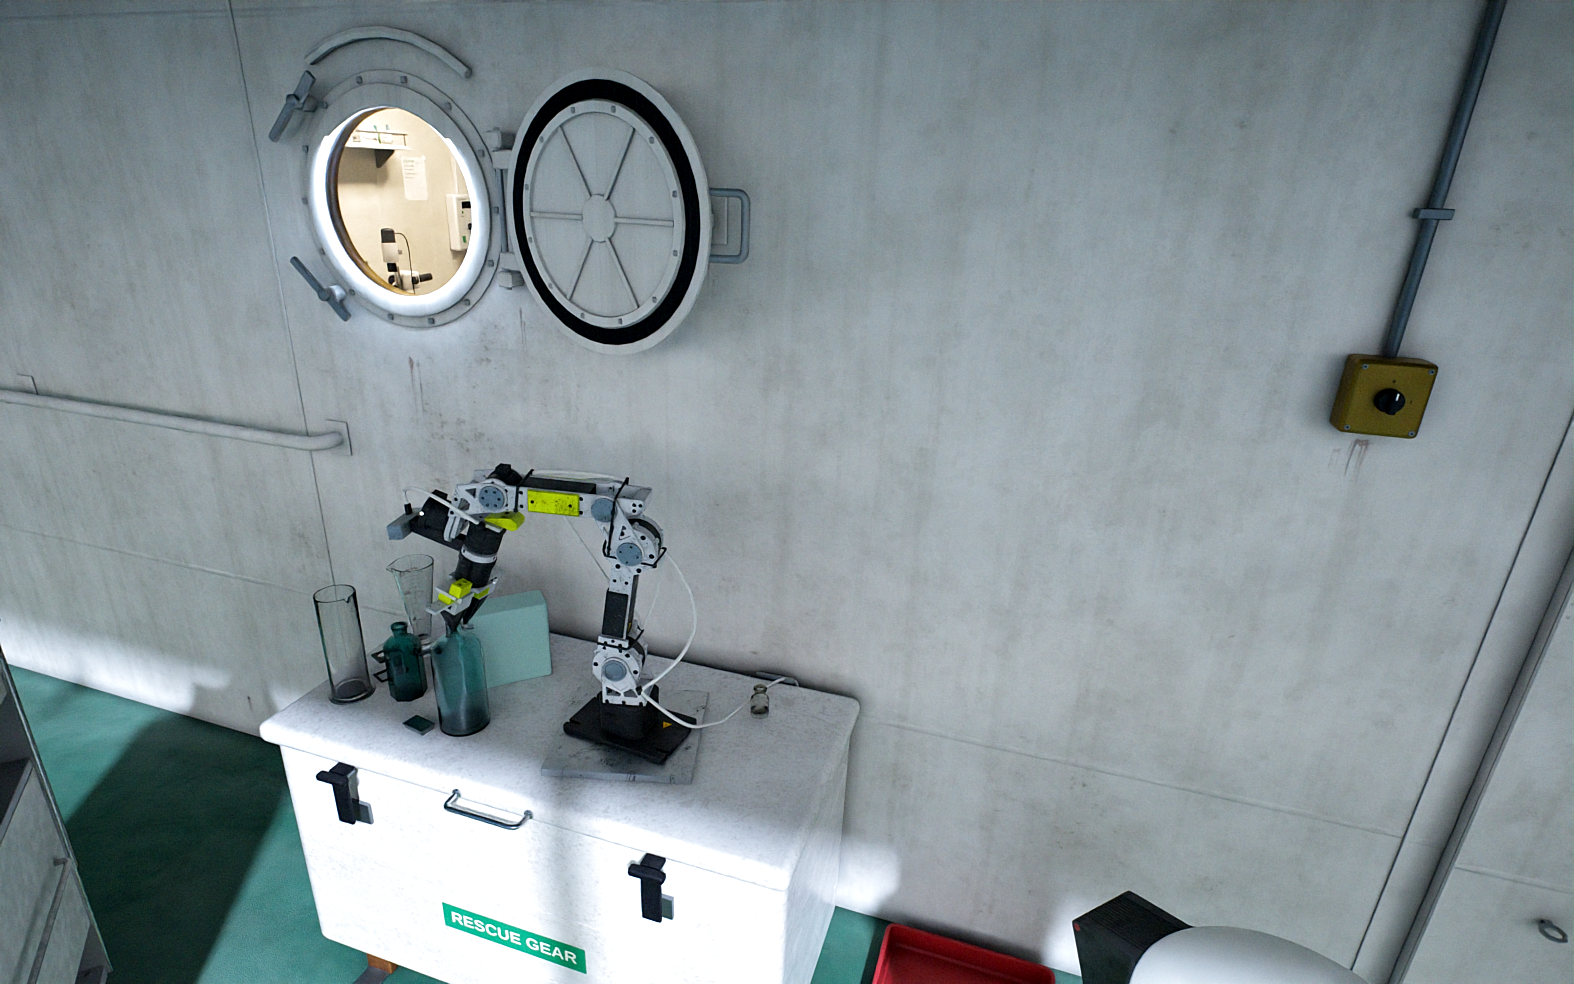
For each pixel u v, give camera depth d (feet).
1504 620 4.140
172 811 6.925
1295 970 3.239
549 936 4.786
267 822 6.842
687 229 4.257
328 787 4.984
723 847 4.155
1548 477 3.886
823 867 5.176
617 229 4.520
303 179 5.553
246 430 6.203
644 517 4.536
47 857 4.616
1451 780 4.482
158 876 6.293
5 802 4.284
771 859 4.090
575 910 4.632
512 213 4.932
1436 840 4.616
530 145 4.690
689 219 4.232
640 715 4.756
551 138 4.595
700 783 4.591
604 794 4.484
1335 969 3.264
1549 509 3.921
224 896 6.140
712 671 5.639
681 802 4.446
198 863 6.421
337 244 5.617
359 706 5.142
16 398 6.908
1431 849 4.642
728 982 4.428
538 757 4.751
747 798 4.491
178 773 7.356
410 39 4.923
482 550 4.515
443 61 4.967
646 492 4.449
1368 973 5.018
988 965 5.729
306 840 5.248
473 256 5.296
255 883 6.259
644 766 4.632
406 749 4.776
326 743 4.820
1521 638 4.142
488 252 5.288
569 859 4.502
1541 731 4.127
